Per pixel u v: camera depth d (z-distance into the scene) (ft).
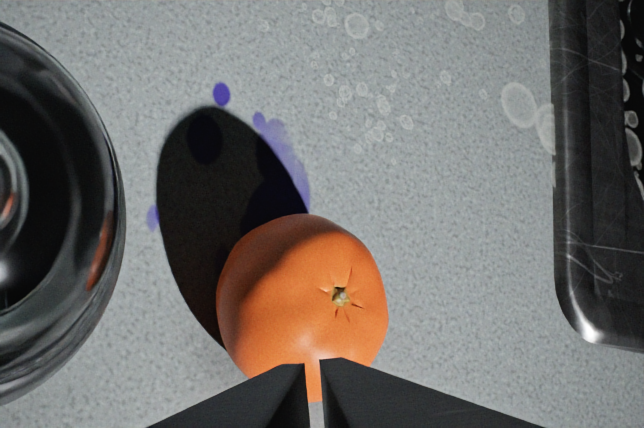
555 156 1.639
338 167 1.458
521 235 1.583
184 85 1.374
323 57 1.480
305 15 1.480
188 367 1.305
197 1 1.405
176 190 1.342
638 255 1.677
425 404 0.242
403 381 0.263
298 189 1.420
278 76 1.441
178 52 1.379
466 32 1.608
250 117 1.410
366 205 1.467
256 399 0.260
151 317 1.295
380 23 1.537
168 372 1.292
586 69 1.698
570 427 1.560
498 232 1.564
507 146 1.603
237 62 1.416
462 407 0.237
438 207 1.523
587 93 1.689
